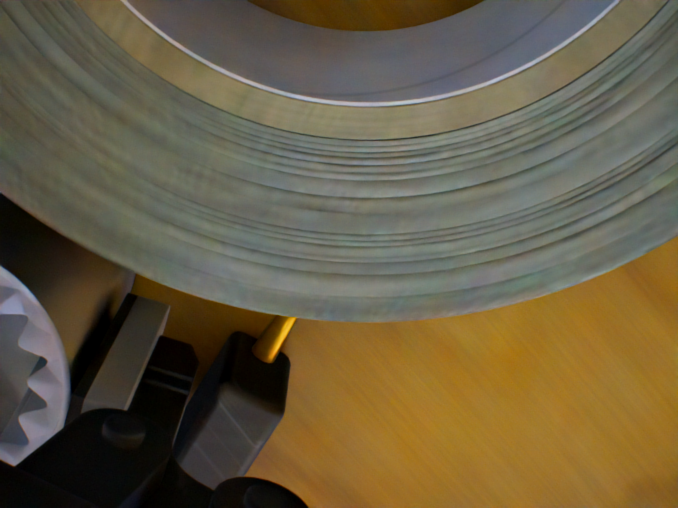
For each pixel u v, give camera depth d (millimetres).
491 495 208
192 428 181
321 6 178
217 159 135
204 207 137
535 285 140
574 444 204
